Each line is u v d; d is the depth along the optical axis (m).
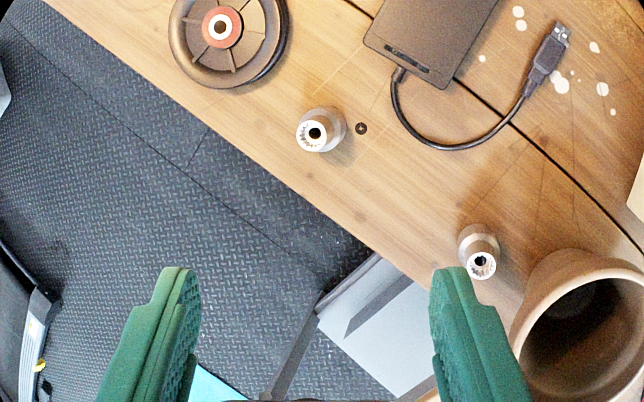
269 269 1.437
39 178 1.543
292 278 1.429
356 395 1.513
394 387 1.296
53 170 1.516
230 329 1.537
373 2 0.320
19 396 1.849
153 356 0.127
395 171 0.353
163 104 1.352
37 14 1.353
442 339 0.159
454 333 0.138
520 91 0.311
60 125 1.455
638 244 0.326
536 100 0.316
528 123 0.322
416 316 1.104
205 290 1.511
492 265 0.316
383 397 1.494
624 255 0.331
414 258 0.370
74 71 1.384
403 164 0.350
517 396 0.113
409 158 0.348
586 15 0.287
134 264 1.546
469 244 0.332
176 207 1.443
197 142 1.364
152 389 0.117
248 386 1.598
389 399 1.492
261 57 0.327
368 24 0.325
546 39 0.293
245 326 1.520
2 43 1.424
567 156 0.322
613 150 0.311
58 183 1.526
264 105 0.359
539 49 0.297
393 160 0.351
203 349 1.590
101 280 1.605
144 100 1.361
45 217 1.588
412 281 1.089
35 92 1.443
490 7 0.292
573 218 0.333
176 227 1.465
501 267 0.357
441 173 0.346
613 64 0.292
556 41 0.291
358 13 0.324
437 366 0.156
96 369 1.768
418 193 0.354
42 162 1.518
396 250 0.371
